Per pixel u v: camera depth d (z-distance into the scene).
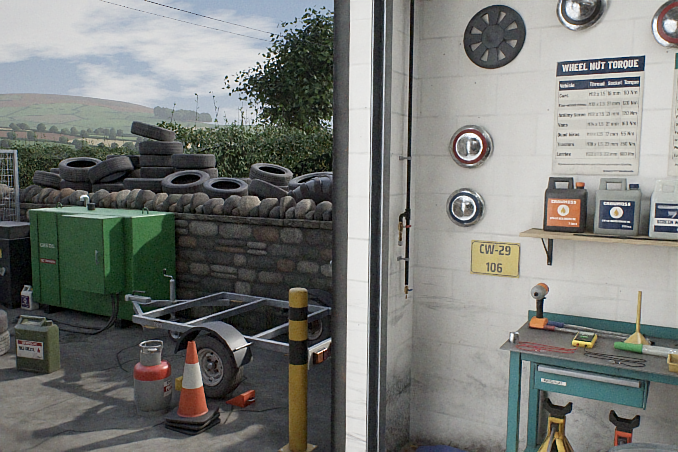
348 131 3.187
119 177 8.816
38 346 5.007
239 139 11.711
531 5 3.265
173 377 4.973
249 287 6.394
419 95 3.627
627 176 3.107
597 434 3.294
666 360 2.726
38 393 4.607
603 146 3.147
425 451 3.652
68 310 7.194
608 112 3.122
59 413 4.243
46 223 6.890
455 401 3.688
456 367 3.665
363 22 3.090
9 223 7.477
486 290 3.530
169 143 8.852
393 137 3.379
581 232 3.117
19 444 3.773
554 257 3.323
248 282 6.398
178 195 7.035
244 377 4.984
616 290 3.182
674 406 3.095
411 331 3.783
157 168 8.785
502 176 3.424
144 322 5.069
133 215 6.298
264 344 4.455
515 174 3.388
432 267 3.684
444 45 3.523
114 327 6.468
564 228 3.148
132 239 6.229
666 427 3.122
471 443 3.660
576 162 3.219
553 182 3.191
